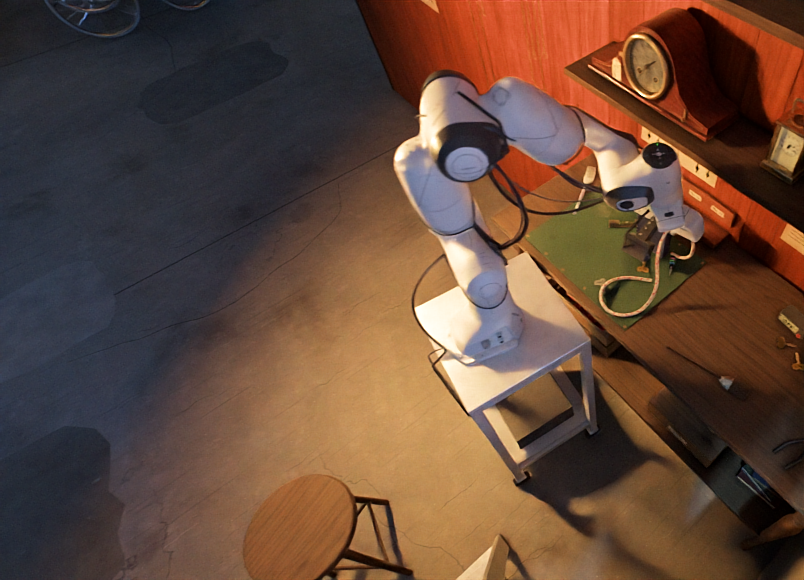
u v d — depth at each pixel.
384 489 1.971
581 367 1.490
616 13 1.360
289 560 1.346
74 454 2.063
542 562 1.822
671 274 1.470
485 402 1.244
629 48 1.180
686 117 1.179
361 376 2.241
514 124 0.799
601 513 1.912
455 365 1.300
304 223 2.755
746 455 1.180
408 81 3.075
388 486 1.977
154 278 2.559
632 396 1.856
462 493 1.959
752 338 1.352
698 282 1.457
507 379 1.276
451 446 2.062
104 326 2.403
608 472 1.996
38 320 2.427
